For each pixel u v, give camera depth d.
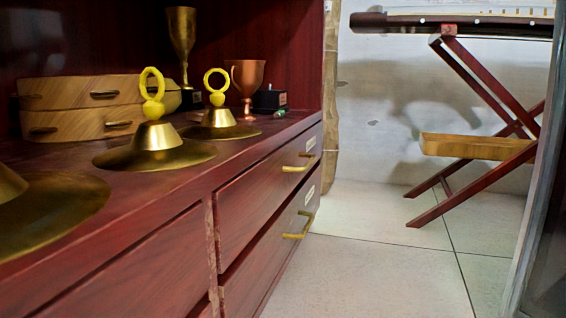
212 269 0.335
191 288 0.288
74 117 0.419
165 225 0.251
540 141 0.432
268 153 0.460
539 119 1.056
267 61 0.820
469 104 1.123
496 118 1.104
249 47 0.826
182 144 0.359
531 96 1.048
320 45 0.769
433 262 0.734
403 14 0.846
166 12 0.712
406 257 0.759
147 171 0.298
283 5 0.773
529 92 1.047
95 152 0.371
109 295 0.194
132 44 0.765
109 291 0.194
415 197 1.120
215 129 0.464
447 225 0.918
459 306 0.582
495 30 0.806
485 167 1.152
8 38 0.486
